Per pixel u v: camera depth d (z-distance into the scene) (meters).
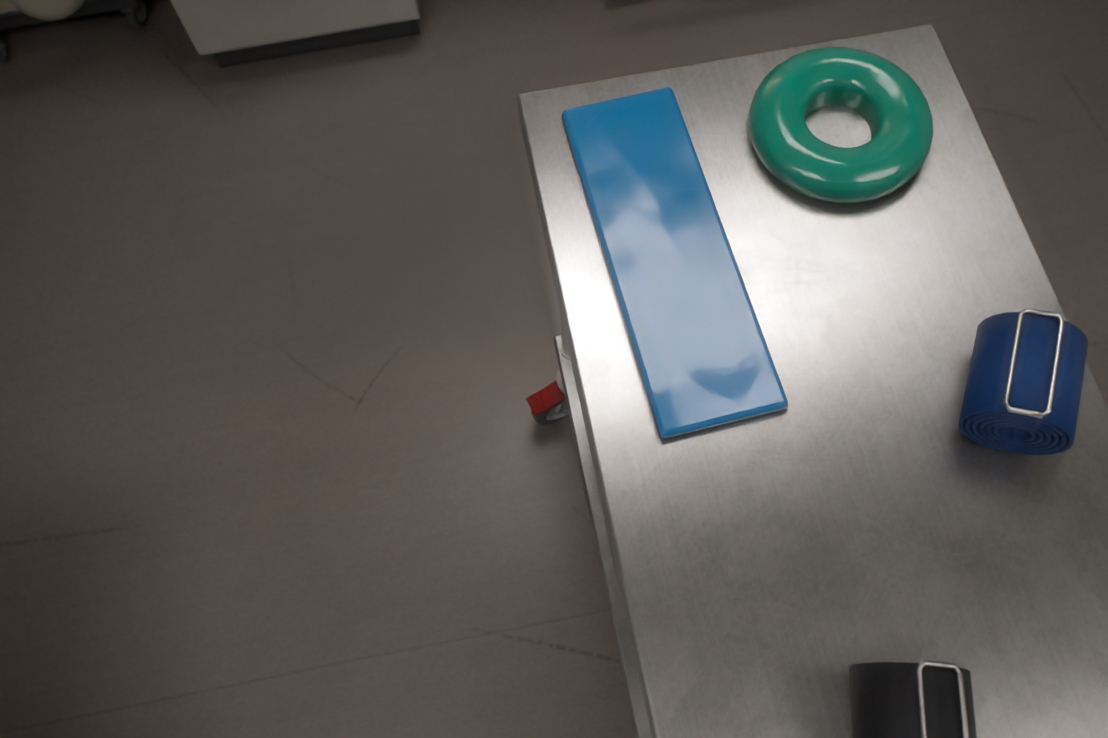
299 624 1.751
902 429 0.926
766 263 1.002
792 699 0.830
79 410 1.932
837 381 0.947
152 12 2.352
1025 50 2.232
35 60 2.301
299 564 1.795
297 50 2.272
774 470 0.913
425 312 2.000
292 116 2.213
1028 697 0.826
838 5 2.301
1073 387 0.850
